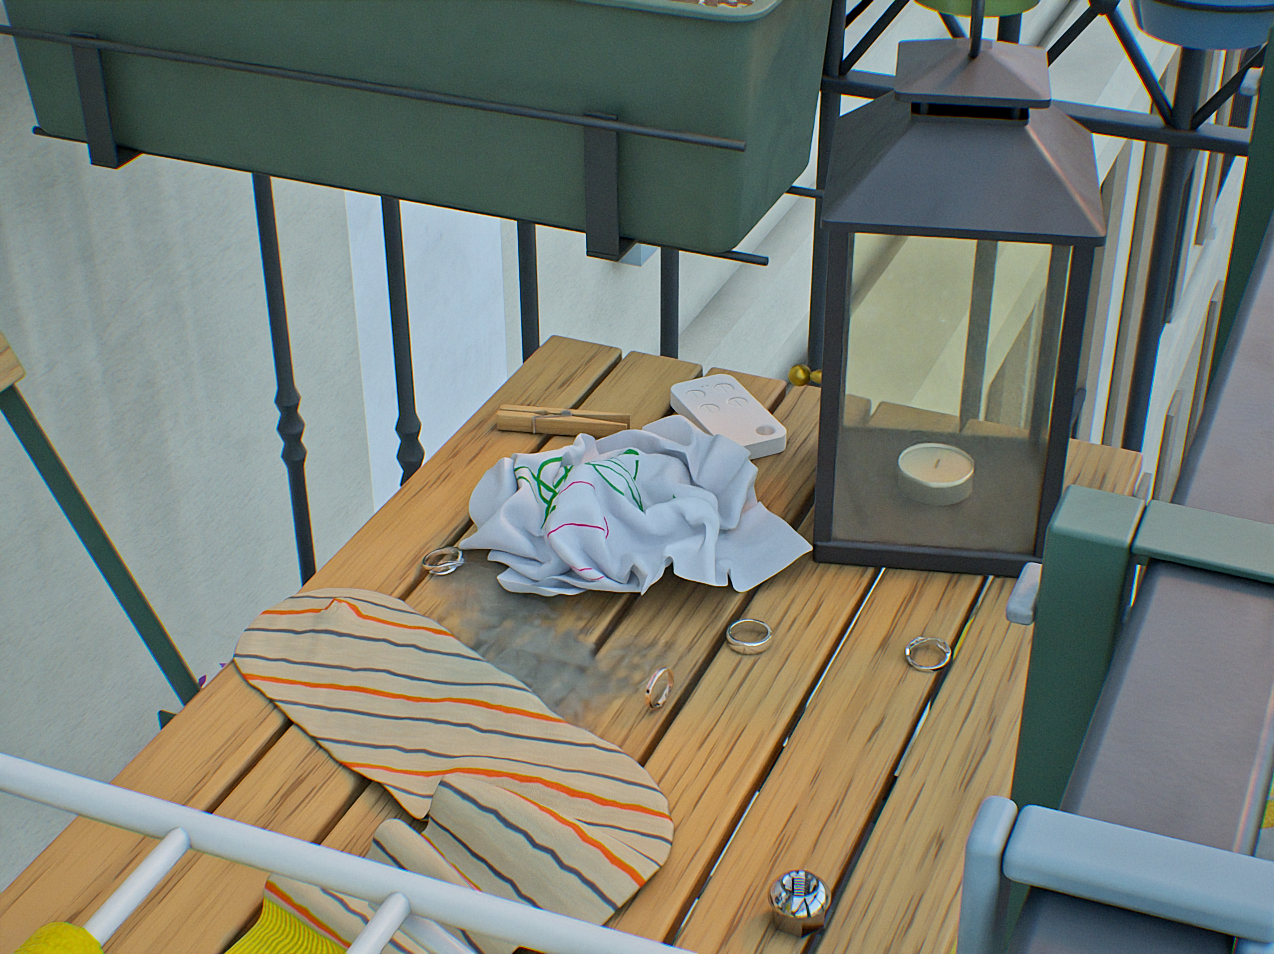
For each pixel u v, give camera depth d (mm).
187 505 1630
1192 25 978
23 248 1360
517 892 756
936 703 862
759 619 914
